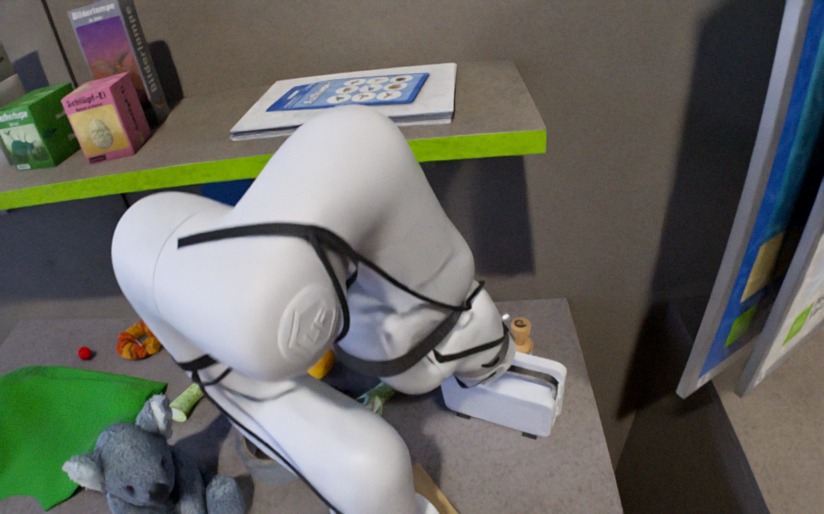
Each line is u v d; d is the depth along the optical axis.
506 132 0.450
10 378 0.784
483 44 0.629
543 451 0.646
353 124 0.259
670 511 0.859
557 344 0.794
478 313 0.428
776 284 0.522
